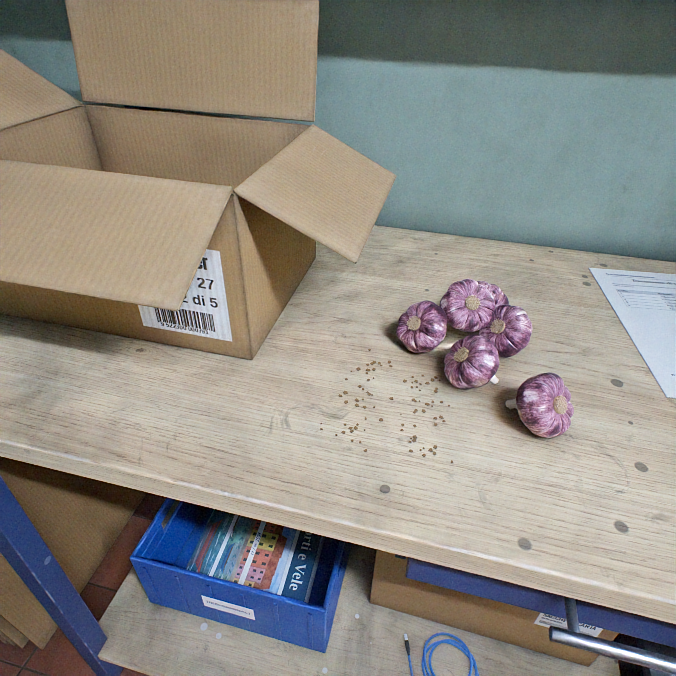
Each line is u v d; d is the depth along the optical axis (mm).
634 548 388
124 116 704
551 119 718
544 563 376
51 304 589
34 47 847
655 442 478
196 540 1160
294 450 459
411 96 746
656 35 633
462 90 724
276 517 420
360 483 431
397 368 558
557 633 405
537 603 458
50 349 571
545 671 969
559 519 407
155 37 642
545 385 458
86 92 698
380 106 765
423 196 834
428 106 748
